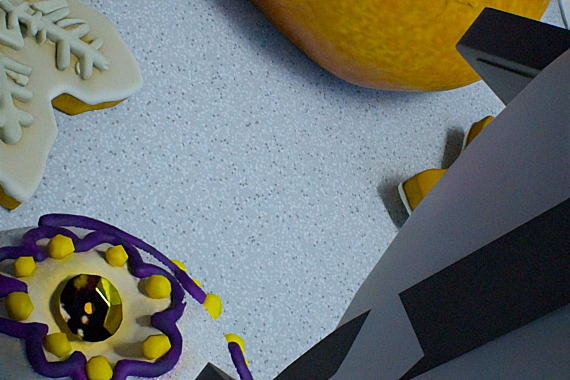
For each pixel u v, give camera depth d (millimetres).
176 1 288
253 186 282
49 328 153
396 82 301
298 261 283
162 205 262
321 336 279
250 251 274
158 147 267
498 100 364
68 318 154
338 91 315
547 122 59
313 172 298
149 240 256
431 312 56
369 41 285
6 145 230
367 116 320
